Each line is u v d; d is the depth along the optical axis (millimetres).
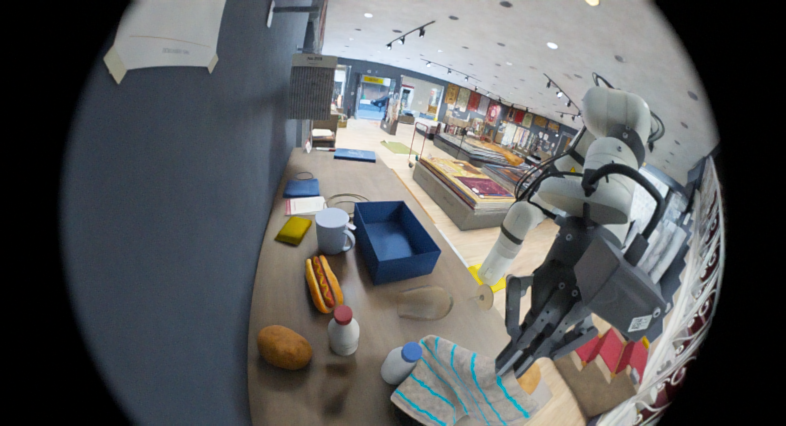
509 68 3924
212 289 206
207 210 217
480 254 2071
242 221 366
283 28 450
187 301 139
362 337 357
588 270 81
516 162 5395
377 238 623
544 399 234
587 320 120
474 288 515
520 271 1920
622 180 102
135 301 57
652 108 981
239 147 334
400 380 256
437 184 2828
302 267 473
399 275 486
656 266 971
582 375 718
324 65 686
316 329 349
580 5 582
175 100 108
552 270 144
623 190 77
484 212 2324
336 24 3257
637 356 421
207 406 88
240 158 346
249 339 284
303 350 267
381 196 863
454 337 383
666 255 783
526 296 1617
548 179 144
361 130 6522
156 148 96
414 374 231
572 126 7402
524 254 2201
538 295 146
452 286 512
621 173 64
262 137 501
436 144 6323
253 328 306
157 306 85
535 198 530
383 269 448
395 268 463
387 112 6777
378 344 350
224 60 186
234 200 324
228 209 295
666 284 723
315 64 671
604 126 135
